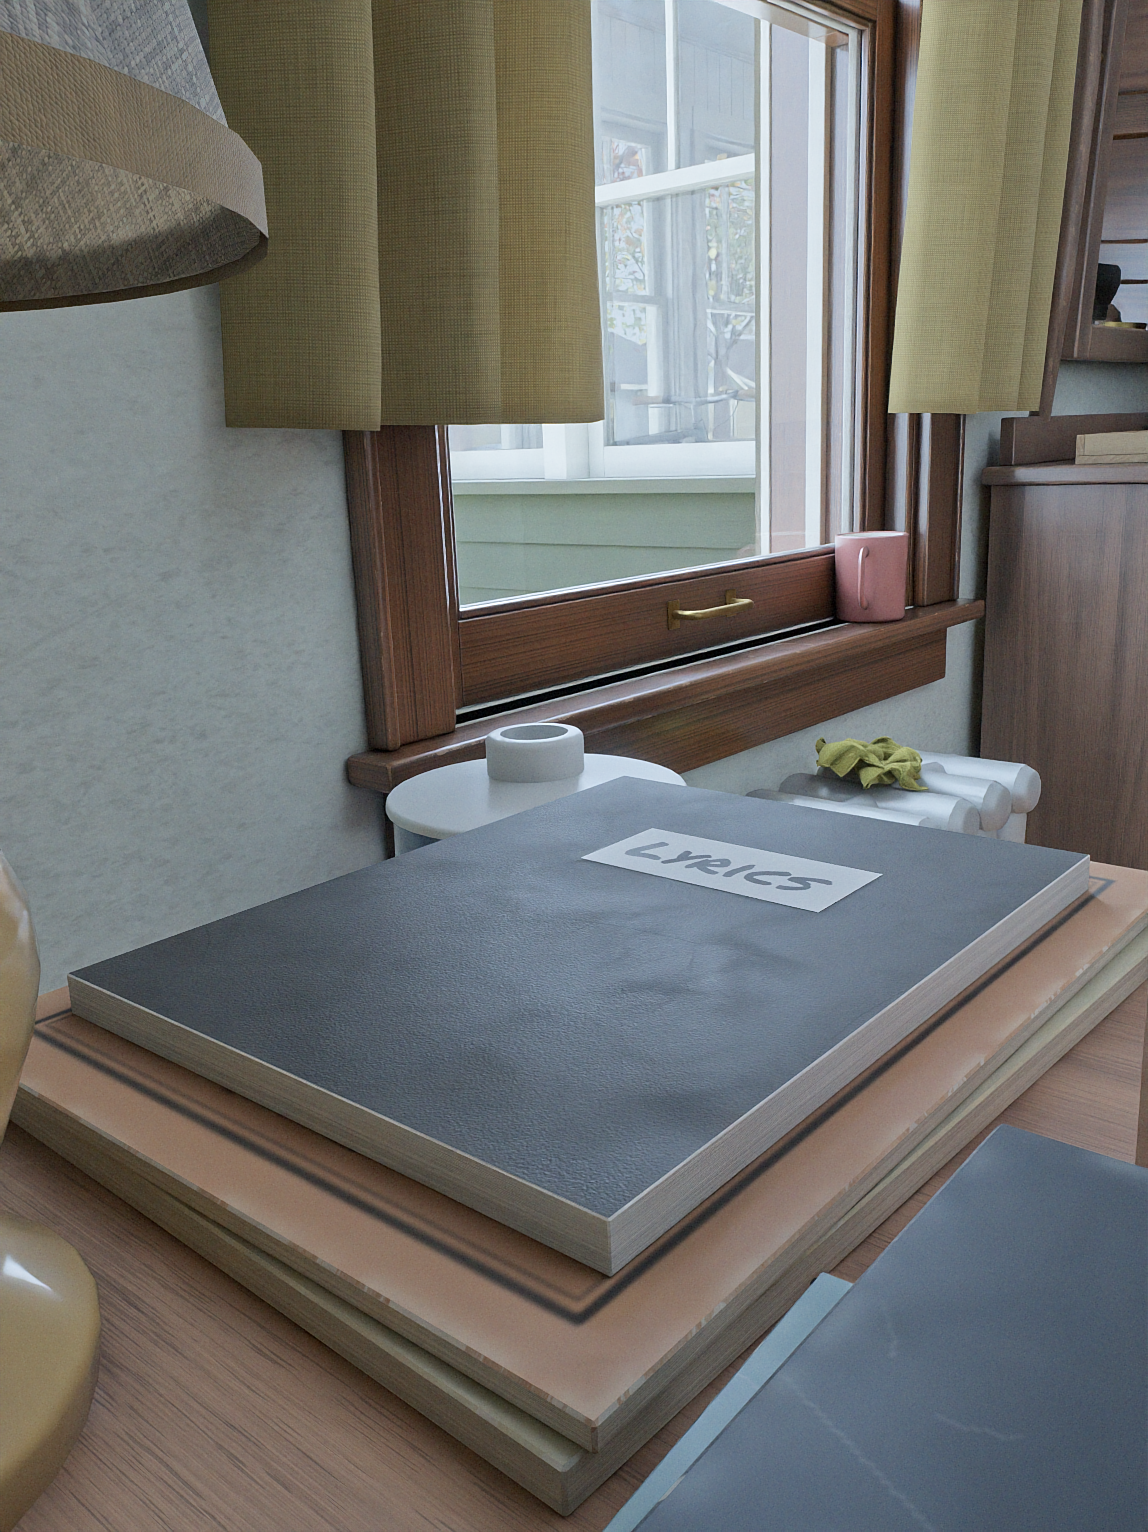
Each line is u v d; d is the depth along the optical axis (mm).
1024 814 1302
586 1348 213
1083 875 406
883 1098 288
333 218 735
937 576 1571
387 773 892
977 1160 127
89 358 741
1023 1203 120
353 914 382
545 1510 201
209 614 822
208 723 832
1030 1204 120
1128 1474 89
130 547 775
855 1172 260
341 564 897
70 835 770
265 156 739
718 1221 246
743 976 327
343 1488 207
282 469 850
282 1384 230
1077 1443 92
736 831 447
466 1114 265
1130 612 1545
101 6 144
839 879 395
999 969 354
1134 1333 102
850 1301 107
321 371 758
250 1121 290
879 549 1417
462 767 821
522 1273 233
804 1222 245
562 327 893
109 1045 331
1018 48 1372
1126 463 1524
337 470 884
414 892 399
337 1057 293
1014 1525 85
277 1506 204
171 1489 208
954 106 1308
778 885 391
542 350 899
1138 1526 85
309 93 721
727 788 1310
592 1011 311
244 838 866
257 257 210
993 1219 118
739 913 370
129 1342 243
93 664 767
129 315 755
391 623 915
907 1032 317
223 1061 303
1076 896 403
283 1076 287
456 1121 263
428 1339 221
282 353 763
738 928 359
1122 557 1537
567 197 871
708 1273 231
